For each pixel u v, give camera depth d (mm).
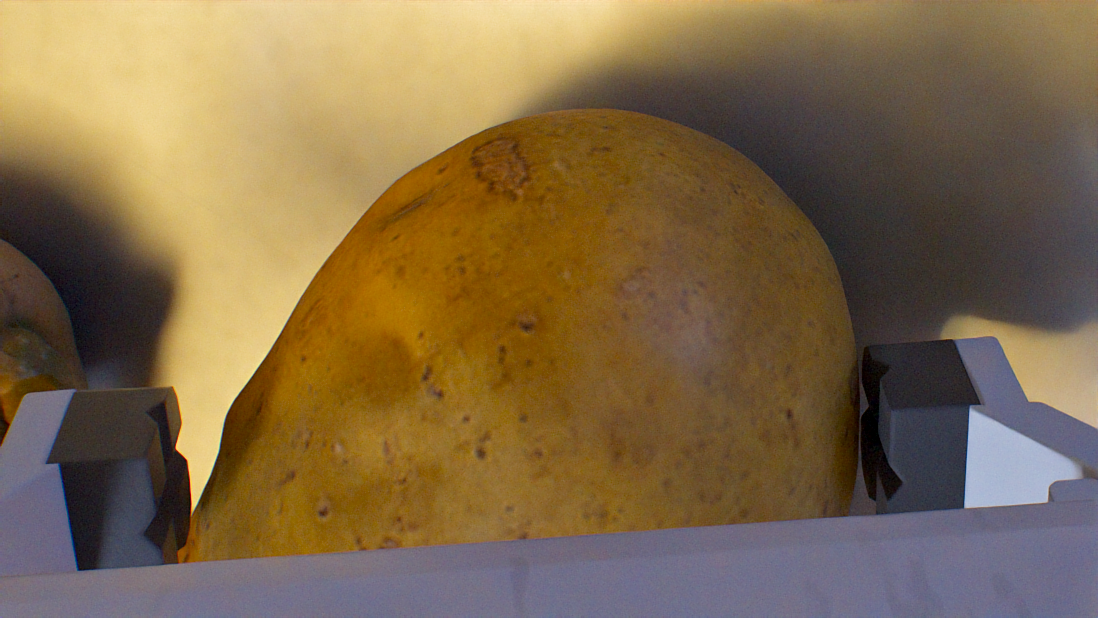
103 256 259
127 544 192
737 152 214
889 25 231
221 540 201
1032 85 231
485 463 186
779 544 160
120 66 250
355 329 195
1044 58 230
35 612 150
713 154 207
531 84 241
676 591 154
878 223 239
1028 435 193
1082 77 229
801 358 198
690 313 190
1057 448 190
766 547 160
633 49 238
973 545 160
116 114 252
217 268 257
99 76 251
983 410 198
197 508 211
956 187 236
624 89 240
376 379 192
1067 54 229
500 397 186
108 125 253
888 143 236
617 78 239
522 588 154
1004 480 198
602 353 187
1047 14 228
